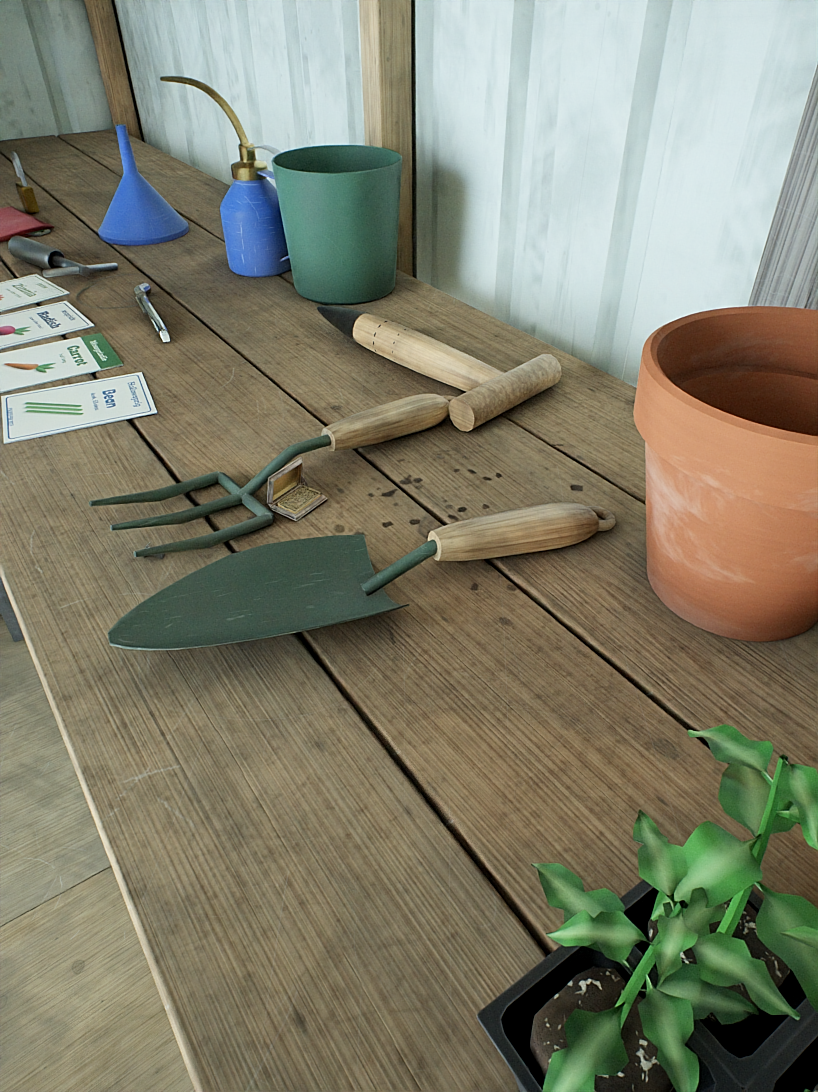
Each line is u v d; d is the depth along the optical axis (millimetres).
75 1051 1005
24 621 421
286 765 345
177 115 1420
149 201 960
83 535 482
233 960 279
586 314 734
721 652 399
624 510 501
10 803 1294
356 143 972
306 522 492
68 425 591
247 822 323
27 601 434
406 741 355
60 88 1544
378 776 340
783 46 504
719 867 193
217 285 843
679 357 411
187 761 347
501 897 299
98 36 1492
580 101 652
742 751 195
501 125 739
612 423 593
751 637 401
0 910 1151
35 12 1463
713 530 360
